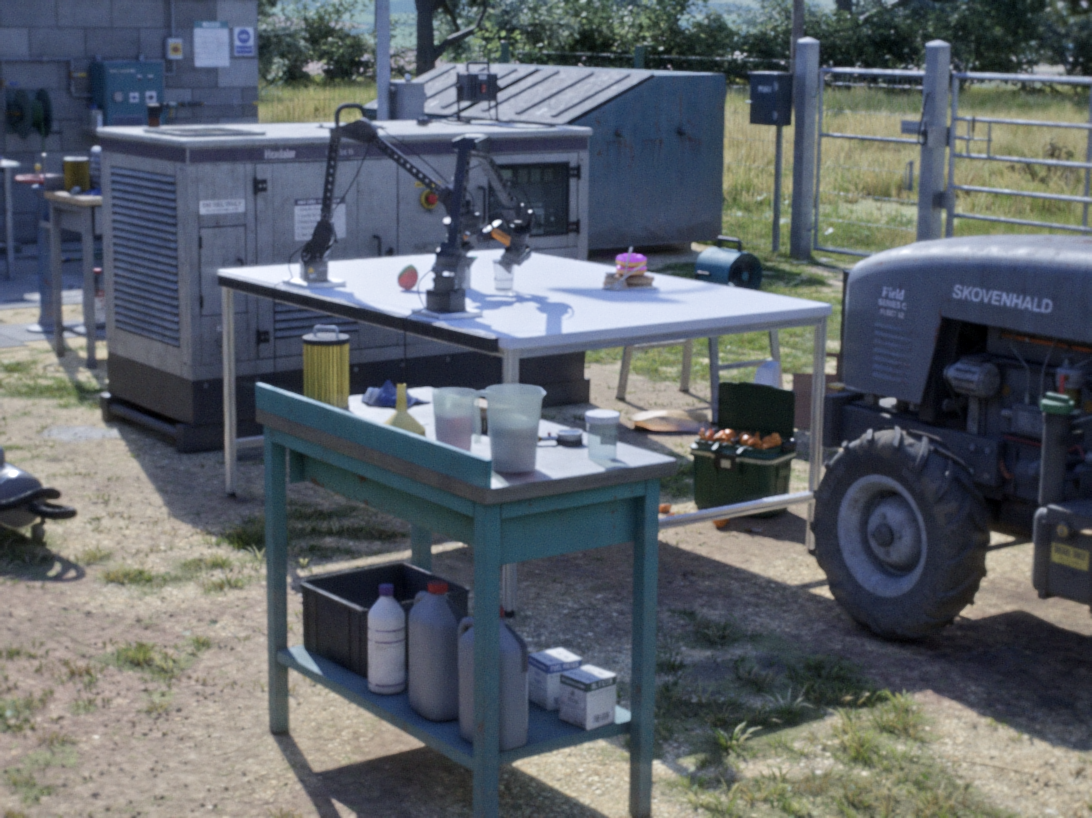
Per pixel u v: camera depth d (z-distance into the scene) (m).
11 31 14.769
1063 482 5.156
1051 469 5.142
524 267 7.288
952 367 5.756
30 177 10.952
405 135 8.306
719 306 6.350
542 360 8.944
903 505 5.597
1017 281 5.470
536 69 15.680
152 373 8.220
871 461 5.595
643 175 14.575
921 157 13.633
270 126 8.731
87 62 15.165
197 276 7.853
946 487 5.395
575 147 8.857
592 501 4.141
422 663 4.328
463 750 4.166
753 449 7.001
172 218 7.919
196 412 7.949
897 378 5.899
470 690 4.181
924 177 13.630
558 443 4.363
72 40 15.063
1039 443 5.586
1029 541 5.756
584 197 8.935
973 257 5.615
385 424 4.267
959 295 5.653
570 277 7.021
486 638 4.033
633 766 4.364
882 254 5.959
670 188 14.749
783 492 7.100
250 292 6.846
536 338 5.712
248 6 15.893
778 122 14.561
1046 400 5.150
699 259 8.818
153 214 8.064
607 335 5.870
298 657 4.757
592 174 14.293
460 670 4.206
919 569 5.501
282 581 4.793
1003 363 5.649
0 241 14.813
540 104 14.707
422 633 4.315
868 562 5.715
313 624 4.774
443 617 4.300
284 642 4.825
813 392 6.476
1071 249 5.378
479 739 4.085
